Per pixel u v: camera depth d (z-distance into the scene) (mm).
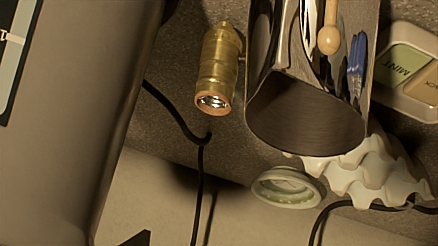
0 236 267
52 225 286
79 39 304
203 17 458
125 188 735
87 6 309
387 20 410
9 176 273
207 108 449
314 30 297
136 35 341
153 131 675
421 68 444
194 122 629
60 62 295
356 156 537
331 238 785
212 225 748
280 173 651
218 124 620
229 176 745
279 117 366
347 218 801
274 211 776
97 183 315
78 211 301
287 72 284
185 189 755
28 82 285
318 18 298
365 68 306
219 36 437
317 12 299
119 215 721
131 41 337
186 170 764
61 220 291
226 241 746
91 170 310
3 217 269
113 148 329
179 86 566
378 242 801
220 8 443
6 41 285
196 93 431
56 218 288
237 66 442
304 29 298
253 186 686
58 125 291
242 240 752
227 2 435
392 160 514
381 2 395
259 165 692
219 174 747
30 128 282
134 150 755
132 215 726
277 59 288
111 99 322
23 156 278
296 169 673
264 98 363
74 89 299
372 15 317
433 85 443
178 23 473
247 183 752
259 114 356
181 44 500
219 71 428
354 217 774
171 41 499
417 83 447
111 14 321
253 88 311
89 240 309
